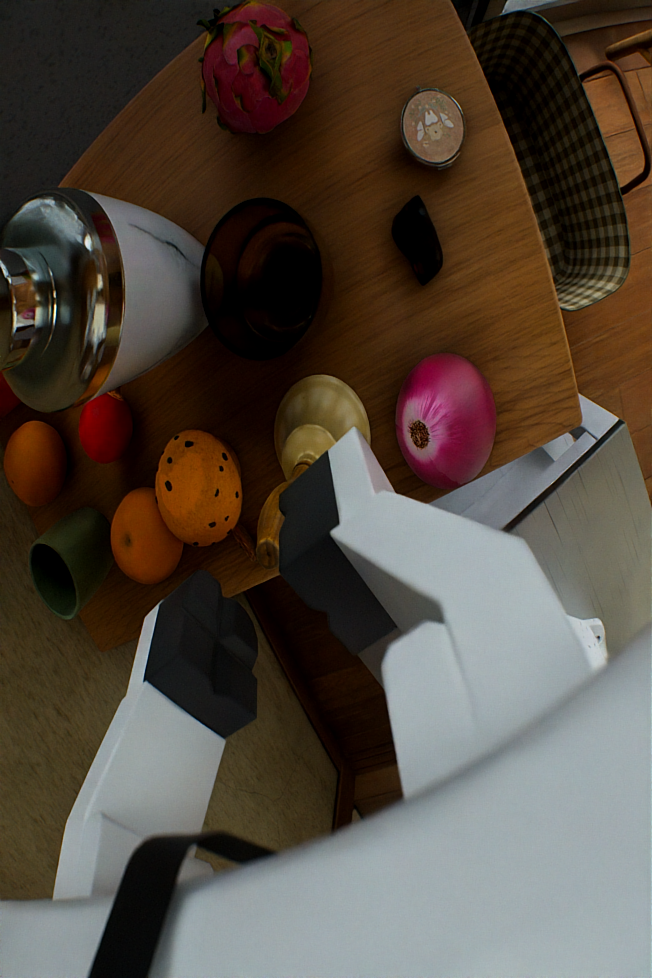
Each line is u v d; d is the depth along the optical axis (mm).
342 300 292
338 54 230
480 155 242
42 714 390
